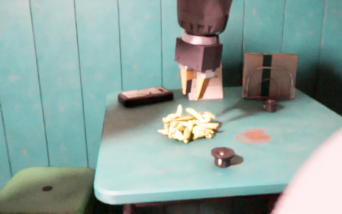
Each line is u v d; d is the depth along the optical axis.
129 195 0.612
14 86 1.358
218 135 0.831
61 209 1.026
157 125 0.890
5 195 1.096
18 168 1.462
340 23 1.387
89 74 1.368
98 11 1.300
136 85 1.396
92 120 1.425
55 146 1.446
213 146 0.776
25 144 1.433
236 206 1.603
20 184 1.157
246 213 1.619
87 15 1.301
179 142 0.796
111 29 1.323
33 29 1.302
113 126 0.886
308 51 1.410
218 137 0.820
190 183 0.635
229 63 1.399
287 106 1.018
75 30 1.314
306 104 1.034
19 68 1.339
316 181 0.132
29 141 1.430
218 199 0.696
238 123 0.900
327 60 1.428
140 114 0.964
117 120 0.923
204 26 0.700
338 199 0.117
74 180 1.180
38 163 1.462
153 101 1.054
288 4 1.348
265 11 1.349
